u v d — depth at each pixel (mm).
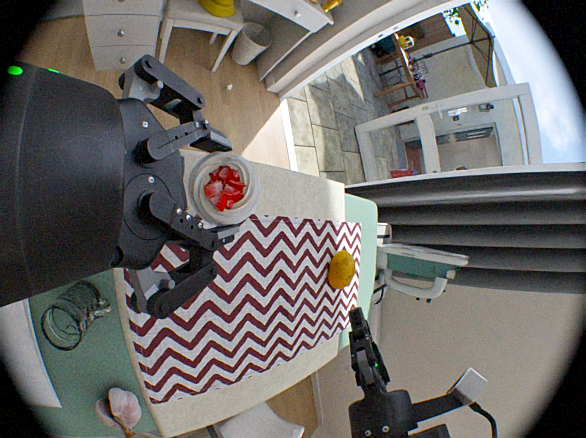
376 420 116
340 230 382
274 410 1334
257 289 257
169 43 809
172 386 169
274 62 1087
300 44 966
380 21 629
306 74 1128
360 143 2133
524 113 686
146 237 74
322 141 1730
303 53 972
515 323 373
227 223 158
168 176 89
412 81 2111
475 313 529
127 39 489
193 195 147
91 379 106
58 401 65
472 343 528
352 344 184
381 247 537
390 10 540
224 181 150
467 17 1218
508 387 330
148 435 223
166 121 879
